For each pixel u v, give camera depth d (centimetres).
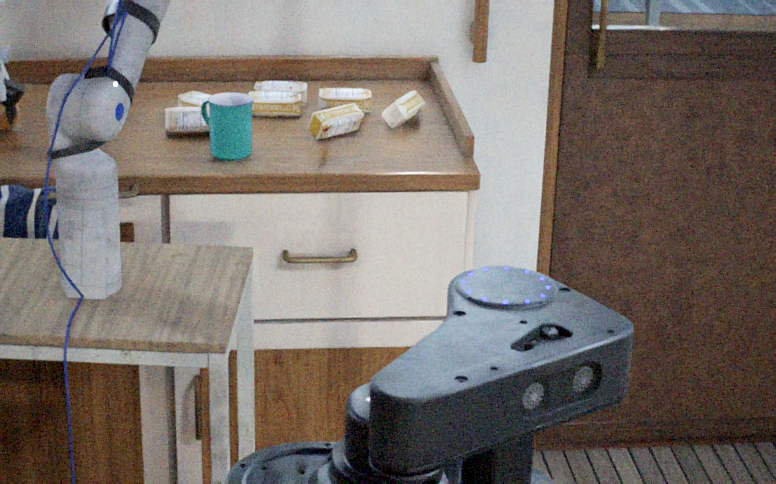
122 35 227.3
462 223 279.3
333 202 275.1
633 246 349.5
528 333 97.2
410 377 91.2
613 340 96.8
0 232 260.0
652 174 343.2
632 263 351.1
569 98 334.1
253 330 259.9
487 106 331.8
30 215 261.9
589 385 97.5
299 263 278.9
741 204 348.4
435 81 316.8
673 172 343.6
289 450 120.6
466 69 328.1
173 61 318.3
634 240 349.0
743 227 350.7
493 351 94.6
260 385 287.0
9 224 260.0
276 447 120.9
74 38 316.3
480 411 91.8
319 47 322.8
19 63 314.8
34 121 294.3
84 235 230.3
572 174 341.0
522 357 94.0
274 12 318.9
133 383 284.1
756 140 342.7
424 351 94.3
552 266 349.0
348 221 276.8
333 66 322.5
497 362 93.3
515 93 331.3
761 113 340.4
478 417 91.9
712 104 338.3
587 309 100.6
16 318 227.0
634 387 363.6
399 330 286.1
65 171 227.0
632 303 355.0
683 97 337.0
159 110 302.2
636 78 334.0
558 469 358.5
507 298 101.4
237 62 319.9
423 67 324.6
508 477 107.0
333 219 276.3
